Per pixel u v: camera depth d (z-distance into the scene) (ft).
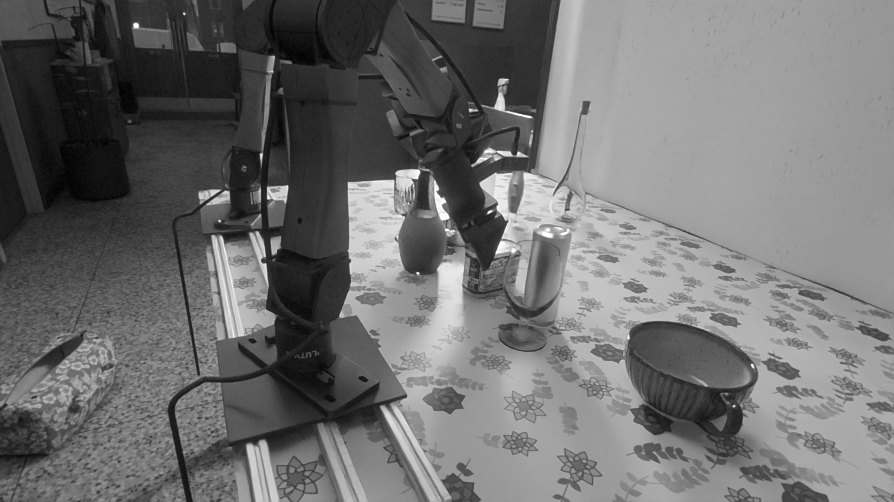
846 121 2.955
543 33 9.892
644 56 4.200
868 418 1.951
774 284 3.146
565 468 1.607
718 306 2.795
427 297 2.660
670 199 4.152
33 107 11.360
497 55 9.626
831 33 2.958
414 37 1.753
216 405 5.656
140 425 5.295
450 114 2.103
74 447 4.963
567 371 2.110
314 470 1.534
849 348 2.454
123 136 16.381
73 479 4.612
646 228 4.061
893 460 1.742
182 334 6.948
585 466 1.621
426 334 2.312
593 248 3.536
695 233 3.993
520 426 1.776
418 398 1.883
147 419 5.383
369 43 1.529
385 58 1.754
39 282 8.084
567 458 1.648
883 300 2.905
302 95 1.493
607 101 4.642
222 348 1.960
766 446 1.765
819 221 3.155
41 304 7.453
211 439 5.175
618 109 4.507
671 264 3.348
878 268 2.913
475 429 1.747
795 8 3.120
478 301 2.656
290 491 1.457
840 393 2.095
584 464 1.629
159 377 6.050
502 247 2.724
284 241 1.687
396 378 1.853
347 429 1.706
